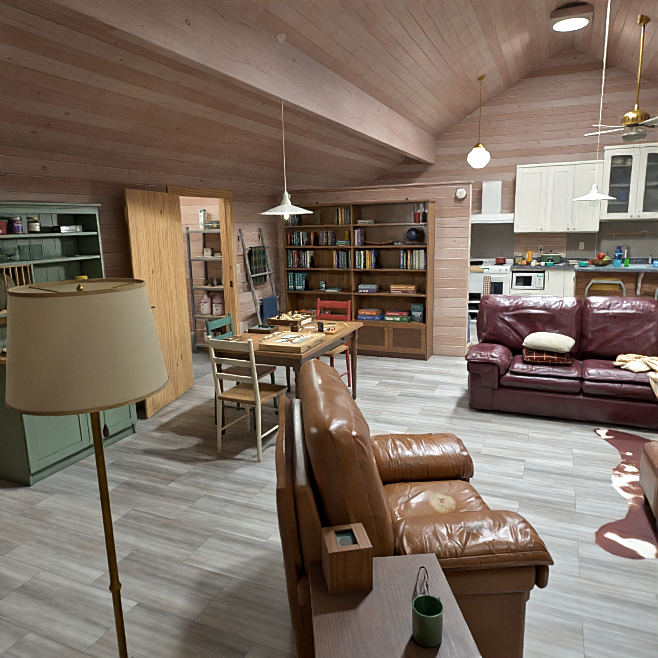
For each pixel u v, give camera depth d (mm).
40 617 2288
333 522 1730
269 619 2243
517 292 8475
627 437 3982
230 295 6252
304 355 3776
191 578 2517
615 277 5865
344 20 4248
